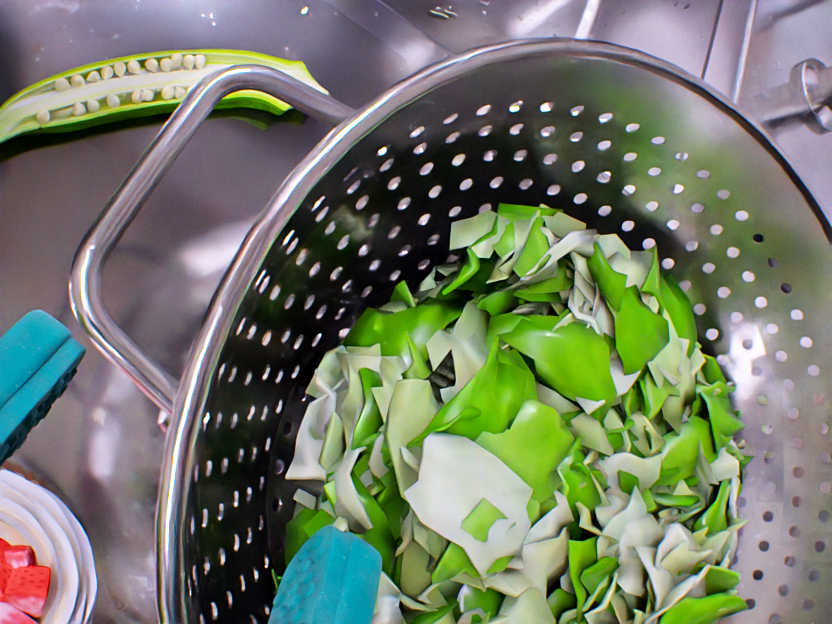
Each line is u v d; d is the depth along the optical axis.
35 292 0.231
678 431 0.270
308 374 0.258
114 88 0.239
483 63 0.185
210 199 0.264
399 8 0.541
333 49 0.294
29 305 0.230
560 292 0.253
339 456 0.219
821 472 0.287
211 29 0.270
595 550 0.243
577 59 0.206
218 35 0.271
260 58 0.266
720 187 0.266
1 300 0.225
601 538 0.242
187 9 0.266
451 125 0.217
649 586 0.236
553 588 0.253
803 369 0.290
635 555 0.247
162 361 0.250
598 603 0.244
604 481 0.254
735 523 0.278
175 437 0.140
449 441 0.197
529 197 0.270
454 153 0.234
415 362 0.213
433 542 0.200
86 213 0.242
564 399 0.247
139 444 0.243
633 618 0.247
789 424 0.297
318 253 0.218
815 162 0.460
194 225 0.260
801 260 0.272
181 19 0.264
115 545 0.235
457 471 0.192
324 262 0.225
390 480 0.216
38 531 0.185
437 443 0.195
